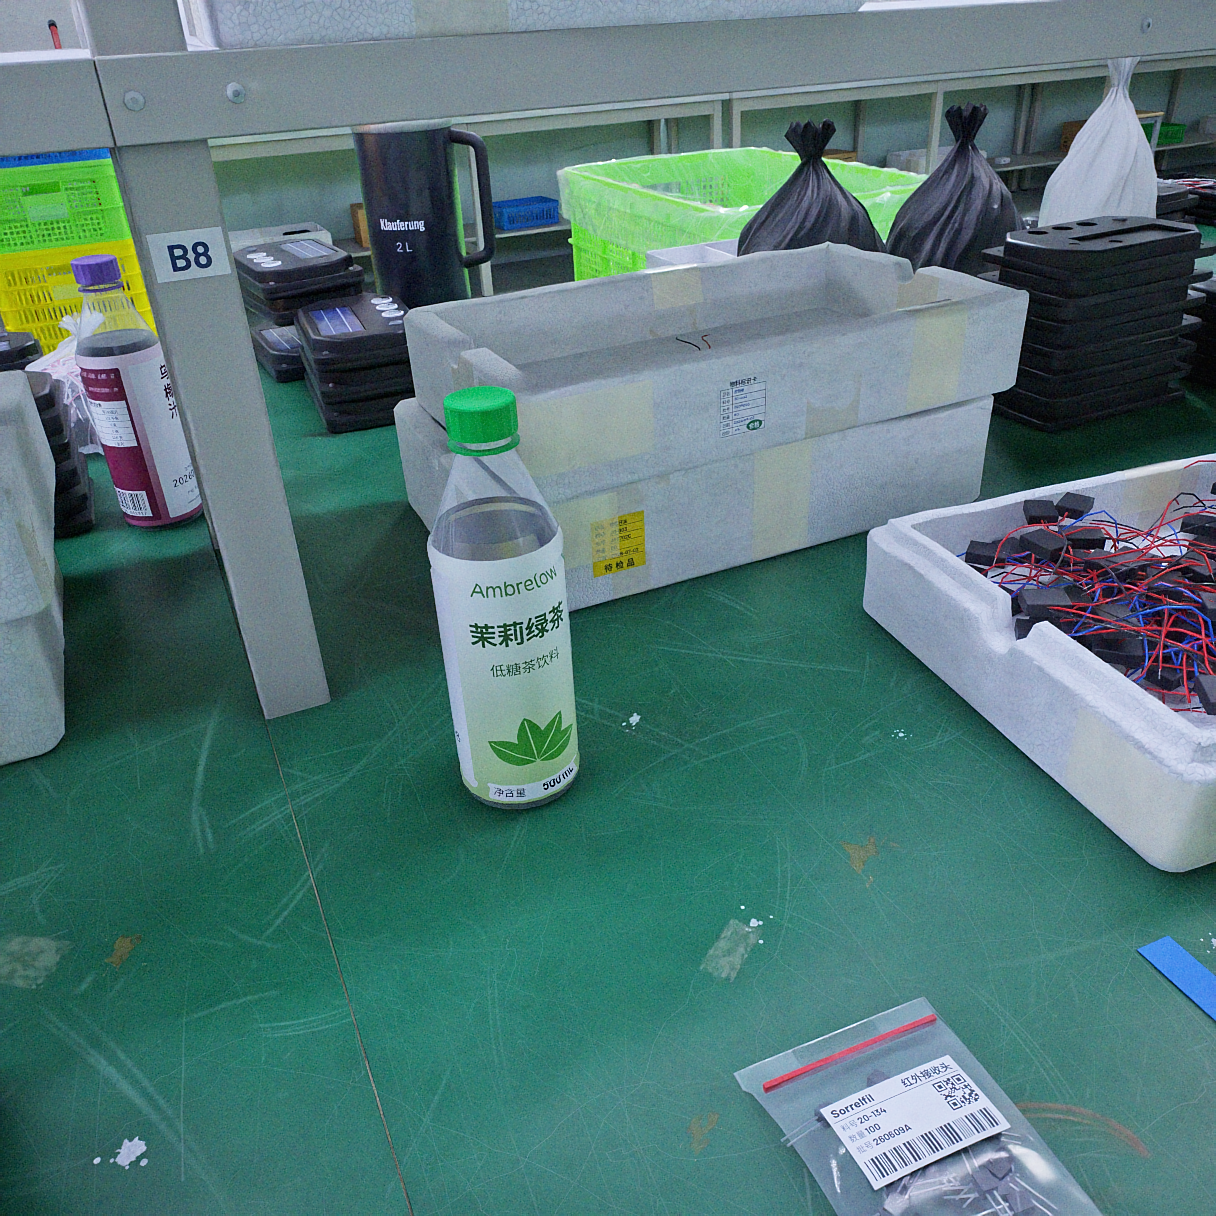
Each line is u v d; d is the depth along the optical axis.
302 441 1.039
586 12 0.518
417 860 0.519
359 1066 0.418
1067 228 0.993
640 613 0.718
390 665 0.675
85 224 3.393
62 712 0.631
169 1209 0.371
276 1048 0.427
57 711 0.616
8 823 0.557
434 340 0.748
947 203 1.185
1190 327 0.987
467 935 0.475
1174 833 0.474
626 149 5.267
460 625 0.494
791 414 0.721
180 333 0.514
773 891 0.490
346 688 0.654
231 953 0.472
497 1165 0.380
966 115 1.195
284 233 4.650
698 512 0.729
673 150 5.306
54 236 3.371
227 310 0.518
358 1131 0.394
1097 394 0.970
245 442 0.551
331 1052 0.425
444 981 0.453
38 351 1.195
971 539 0.690
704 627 0.698
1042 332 0.946
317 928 0.483
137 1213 0.371
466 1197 0.370
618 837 0.526
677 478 0.709
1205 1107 0.387
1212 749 0.464
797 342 0.700
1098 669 0.514
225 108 0.472
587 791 0.558
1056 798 0.537
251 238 4.629
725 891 0.491
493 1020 0.435
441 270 1.295
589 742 0.595
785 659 0.660
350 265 1.213
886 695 0.622
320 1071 0.417
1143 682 0.586
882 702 0.616
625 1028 0.428
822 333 0.717
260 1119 0.400
